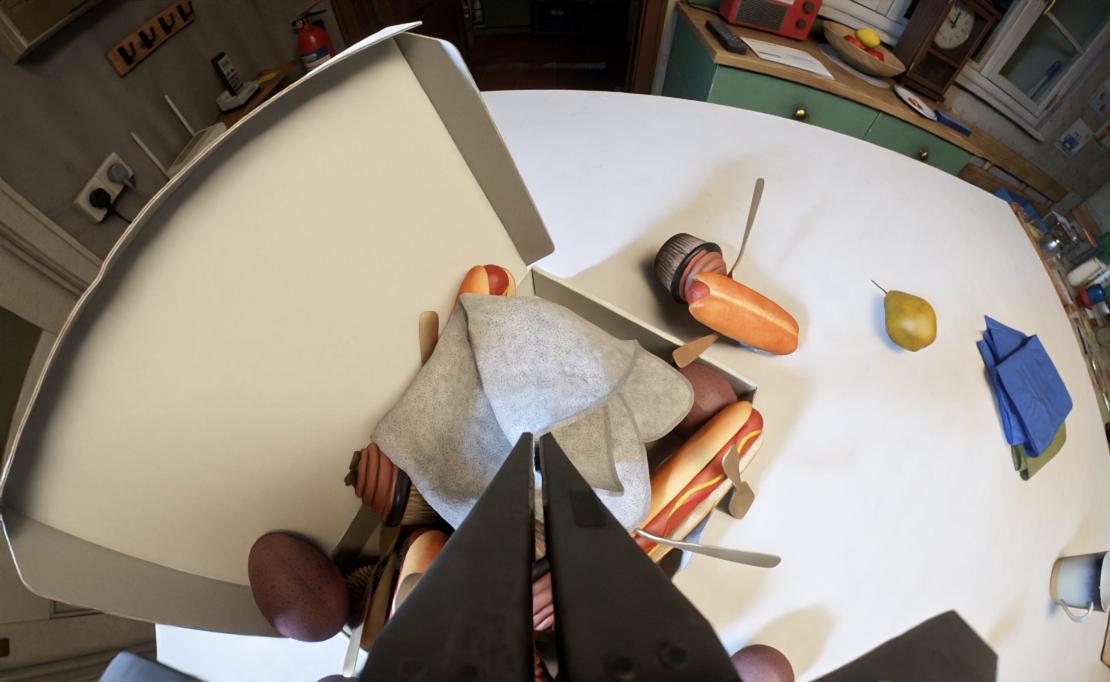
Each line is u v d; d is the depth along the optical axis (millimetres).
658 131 468
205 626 95
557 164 429
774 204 416
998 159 917
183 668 155
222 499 136
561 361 197
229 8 532
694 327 337
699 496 206
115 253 68
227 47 589
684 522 209
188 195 100
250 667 177
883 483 270
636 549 66
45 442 54
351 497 212
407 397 204
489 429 198
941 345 337
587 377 192
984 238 444
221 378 132
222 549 135
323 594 148
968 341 341
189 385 118
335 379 188
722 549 161
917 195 467
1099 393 433
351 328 190
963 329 349
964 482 261
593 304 299
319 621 138
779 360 324
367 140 164
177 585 101
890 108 618
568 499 89
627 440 197
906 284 375
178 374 112
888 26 690
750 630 222
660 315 342
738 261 303
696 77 764
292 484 174
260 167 124
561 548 67
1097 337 520
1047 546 202
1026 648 146
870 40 605
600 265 364
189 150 532
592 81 2082
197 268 112
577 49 2324
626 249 373
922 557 232
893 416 299
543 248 264
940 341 339
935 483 265
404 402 201
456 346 211
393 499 179
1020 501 239
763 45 646
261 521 157
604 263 365
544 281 312
